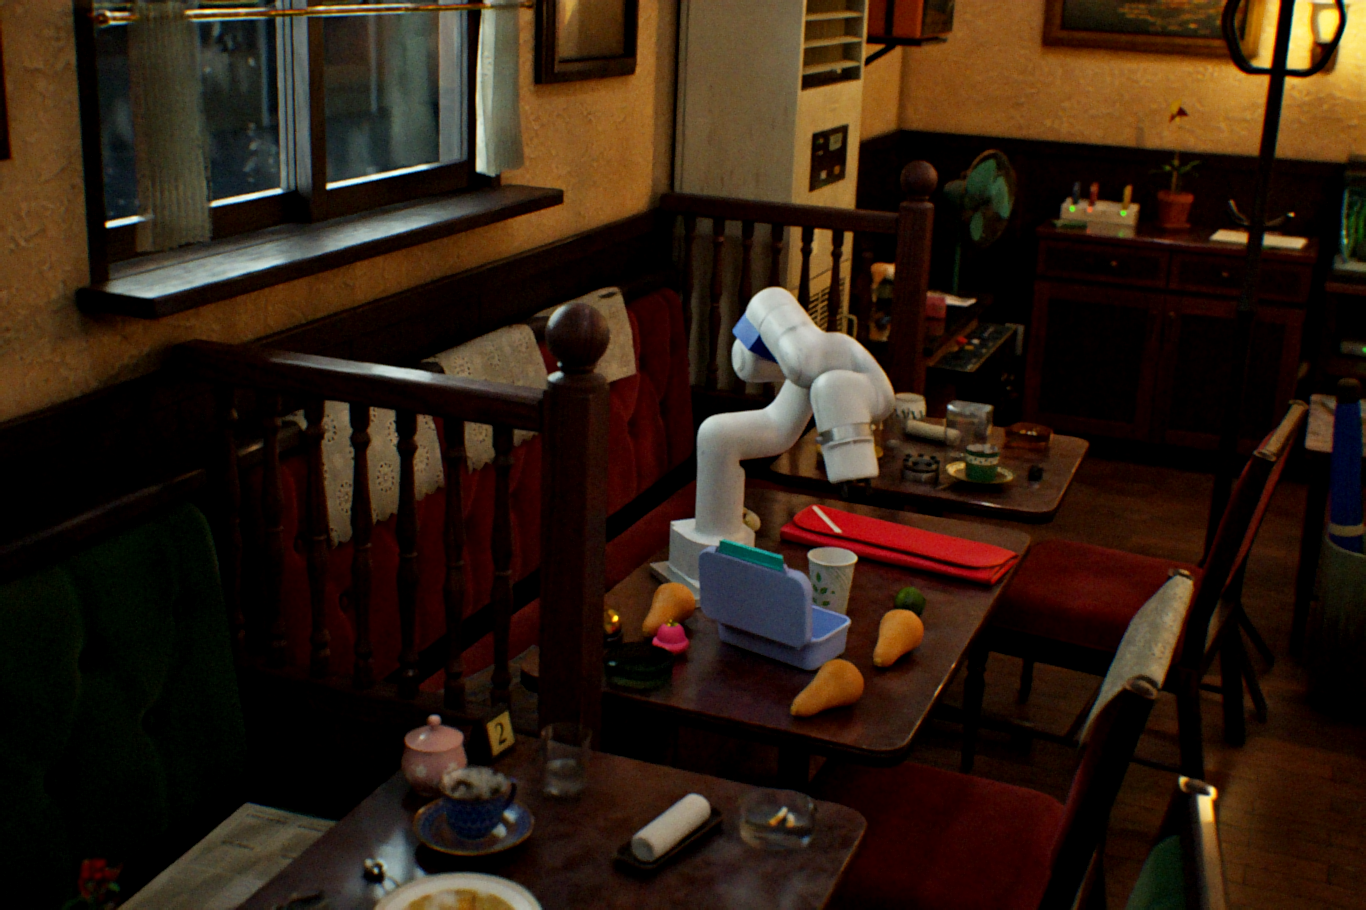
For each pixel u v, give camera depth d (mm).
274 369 2334
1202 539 5036
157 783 2287
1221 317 5528
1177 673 3274
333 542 2679
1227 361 5561
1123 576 3565
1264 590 4639
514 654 3019
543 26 3365
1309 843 3298
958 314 5070
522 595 3466
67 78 2161
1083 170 6004
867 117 5828
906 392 3937
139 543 2269
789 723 2308
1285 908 3065
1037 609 3405
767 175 4067
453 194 3179
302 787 2530
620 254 3927
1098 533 5053
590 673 2281
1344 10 3463
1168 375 5640
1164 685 3293
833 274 3960
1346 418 3730
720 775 3463
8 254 2107
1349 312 5754
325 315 2802
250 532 2517
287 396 2718
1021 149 6057
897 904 2312
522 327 3331
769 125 4033
